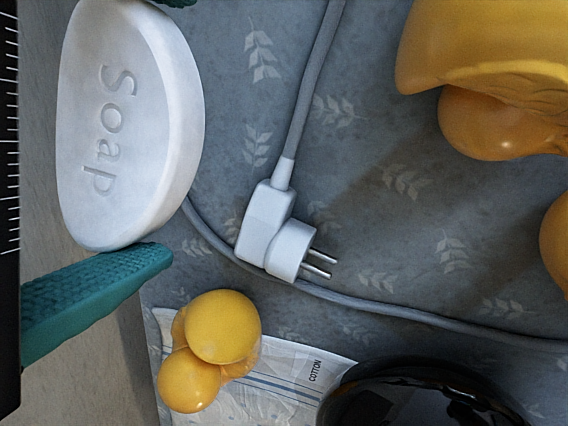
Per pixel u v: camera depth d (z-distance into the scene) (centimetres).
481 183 19.1
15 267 7.0
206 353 23.1
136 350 64.3
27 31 30.6
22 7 29.7
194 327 24.0
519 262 20.8
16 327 7.3
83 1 11.9
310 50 18.1
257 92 20.0
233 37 18.8
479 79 11.2
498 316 23.2
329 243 24.0
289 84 19.3
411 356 24.2
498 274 21.6
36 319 9.5
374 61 17.5
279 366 32.4
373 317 26.3
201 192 24.8
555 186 18.1
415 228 21.6
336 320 27.6
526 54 10.2
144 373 69.9
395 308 24.6
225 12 18.3
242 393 36.6
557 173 17.8
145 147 13.4
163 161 13.3
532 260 20.5
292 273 21.2
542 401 25.9
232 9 18.1
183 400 23.6
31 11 30.5
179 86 12.8
